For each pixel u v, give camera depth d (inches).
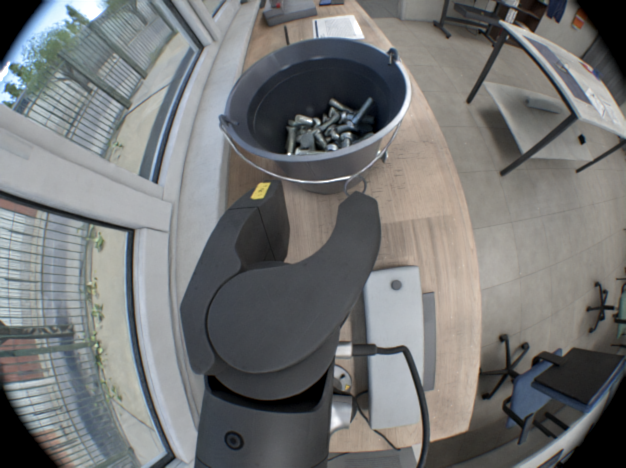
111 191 8.22
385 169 17.48
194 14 14.00
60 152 4.92
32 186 3.22
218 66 19.49
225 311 2.72
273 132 16.96
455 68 55.85
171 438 7.27
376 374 11.66
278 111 16.41
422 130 17.48
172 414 8.15
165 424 7.60
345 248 3.44
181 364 11.77
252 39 28.11
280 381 2.44
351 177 13.66
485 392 32.49
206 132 16.54
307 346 2.39
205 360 2.21
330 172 12.71
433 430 10.88
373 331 12.47
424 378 11.93
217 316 2.67
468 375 11.73
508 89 37.83
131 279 10.07
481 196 45.79
